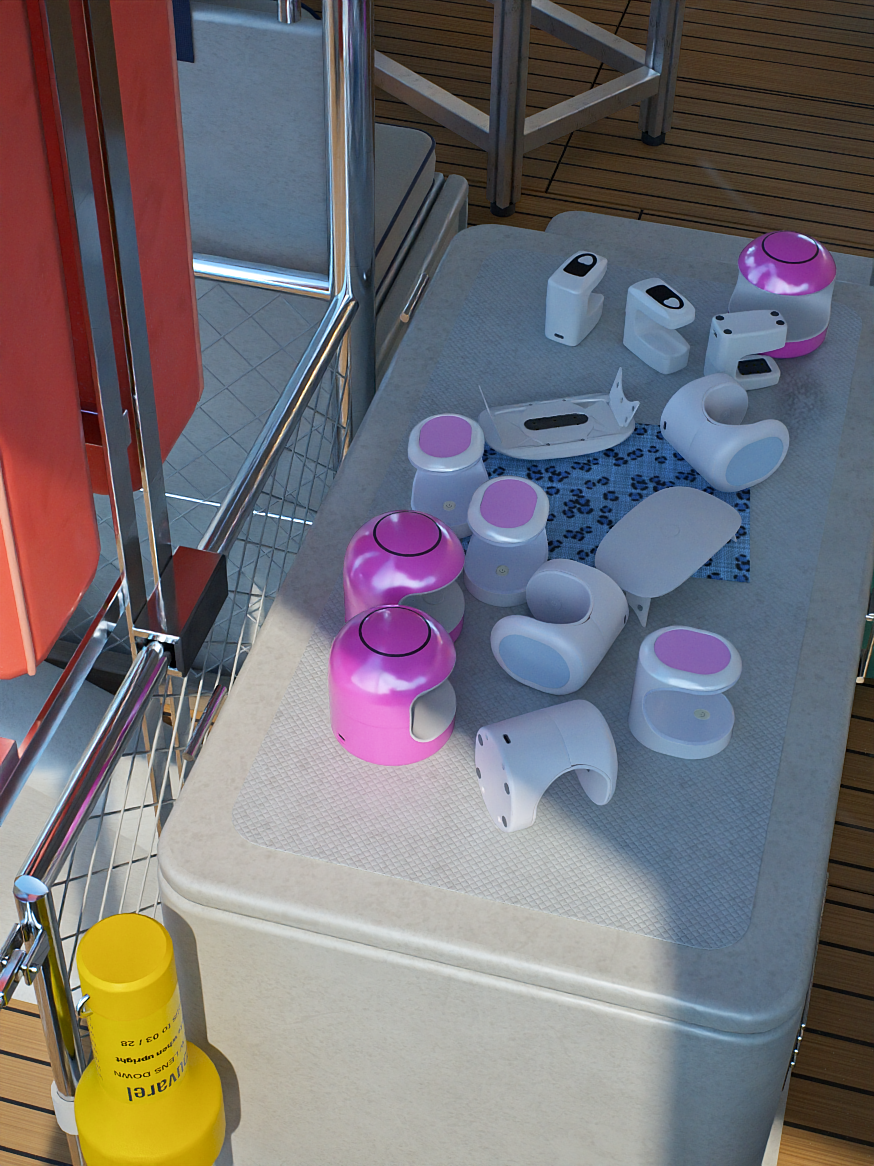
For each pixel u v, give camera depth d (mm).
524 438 1576
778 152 3150
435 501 1510
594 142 3163
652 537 1444
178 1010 1237
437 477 1523
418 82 3021
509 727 1252
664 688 1299
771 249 1639
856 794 2129
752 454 1518
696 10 3519
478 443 1468
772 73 3346
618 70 3132
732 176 3092
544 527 1413
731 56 3390
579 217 2329
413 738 1300
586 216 2331
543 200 3028
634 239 2295
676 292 1646
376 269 2097
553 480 1555
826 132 3201
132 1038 1214
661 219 2993
